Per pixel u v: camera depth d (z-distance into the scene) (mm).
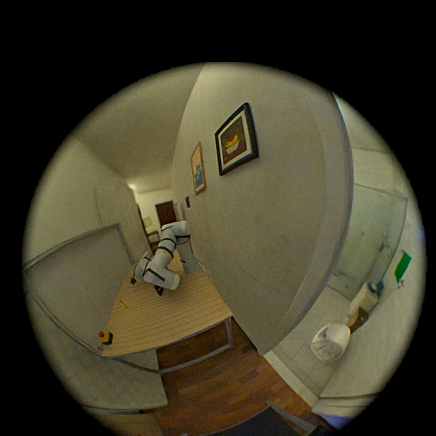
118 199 900
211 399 458
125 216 1117
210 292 633
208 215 863
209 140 397
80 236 268
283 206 270
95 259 443
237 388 554
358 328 476
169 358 820
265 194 309
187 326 439
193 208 1263
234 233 592
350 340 470
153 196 3939
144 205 3907
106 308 435
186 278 780
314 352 640
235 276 781
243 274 659
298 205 226
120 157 738
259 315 631
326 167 102
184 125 550
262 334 669
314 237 219
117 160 759
